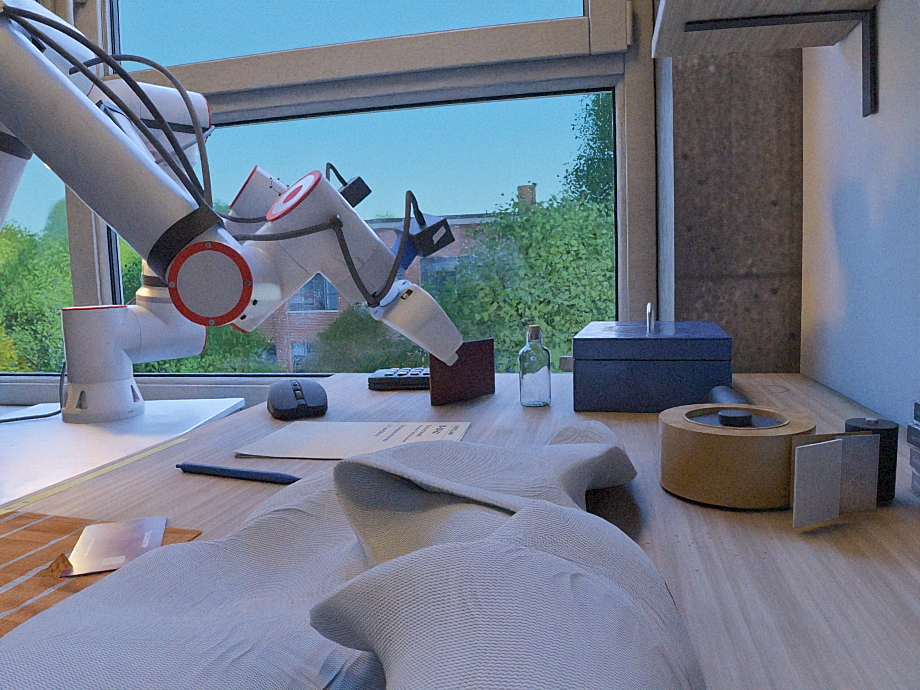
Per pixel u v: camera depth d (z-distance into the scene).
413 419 0.770
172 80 0.694
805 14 0.724
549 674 0.134
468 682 0.137
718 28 0.763
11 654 0.168
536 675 0.133
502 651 0.143
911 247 0.649
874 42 0.720
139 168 0.606
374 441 0.664
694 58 1.024
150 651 0.187
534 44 1.365
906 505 0.436
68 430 1.117
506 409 0.810
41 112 0.585
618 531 0.235
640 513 0.447
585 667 0.138
